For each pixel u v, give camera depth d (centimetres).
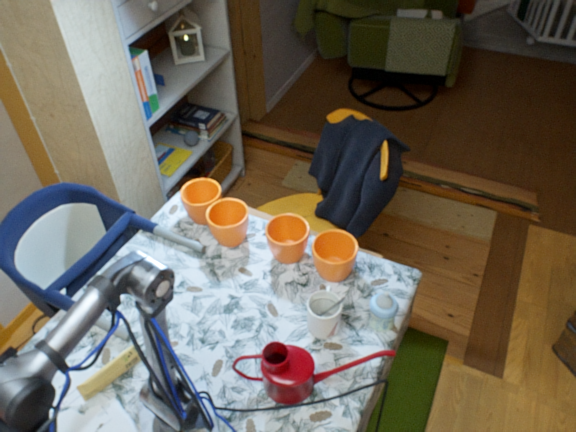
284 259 136.2
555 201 260.1
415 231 249.0
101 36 157.3
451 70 294.2
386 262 138.4
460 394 188.3
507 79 348.6
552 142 295.7
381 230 250.4
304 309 128.4
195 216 147.3
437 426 180.1
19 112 180.6
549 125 308.0
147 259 76.9
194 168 277.2
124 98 174.8
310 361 107.9
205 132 238.8
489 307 215.3
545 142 296.0
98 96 163.2
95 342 124.0
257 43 292.3
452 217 251.9
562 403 184.2
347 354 118.7
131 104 179.0
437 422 181.1
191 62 224.2
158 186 208.5
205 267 139.8
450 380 192.4
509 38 390.8
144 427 106.7
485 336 205.4
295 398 108.7
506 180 273.4
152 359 87.8
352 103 334.8
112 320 75.7
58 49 148.5
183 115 243.4
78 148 178.0
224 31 225.7
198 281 136.3
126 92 174.9
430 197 263.1
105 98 166.4
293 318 126.6
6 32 154.1
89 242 163.9
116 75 168.1
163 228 147.6
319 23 294.0
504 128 307.6
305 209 198.1
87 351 122.3
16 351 206.2
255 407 110.5
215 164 279.7
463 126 310.9
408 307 128.8
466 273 228.9
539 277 225.6
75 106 162.9
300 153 289.8
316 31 298.7
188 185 150.8
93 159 178.3
